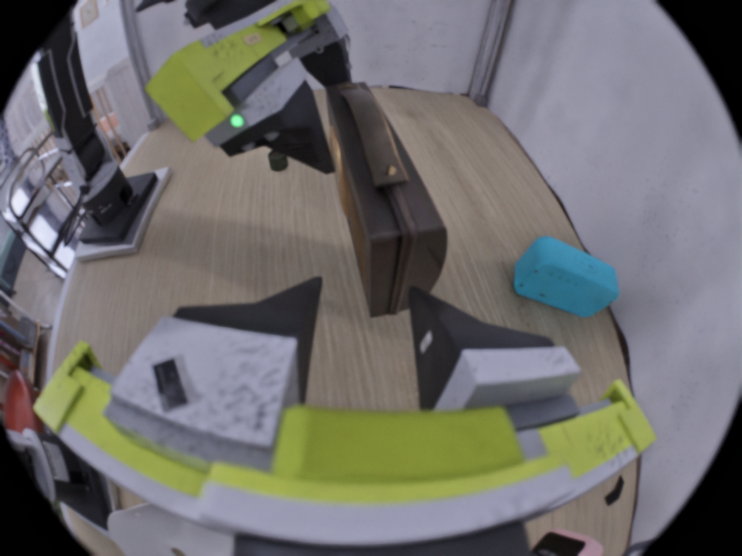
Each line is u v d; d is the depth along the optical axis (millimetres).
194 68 57
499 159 453
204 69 60
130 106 946
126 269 291
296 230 337
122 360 228
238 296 287
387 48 506
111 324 248
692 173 125
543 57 339
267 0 76
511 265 329
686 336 151
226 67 71
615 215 282
